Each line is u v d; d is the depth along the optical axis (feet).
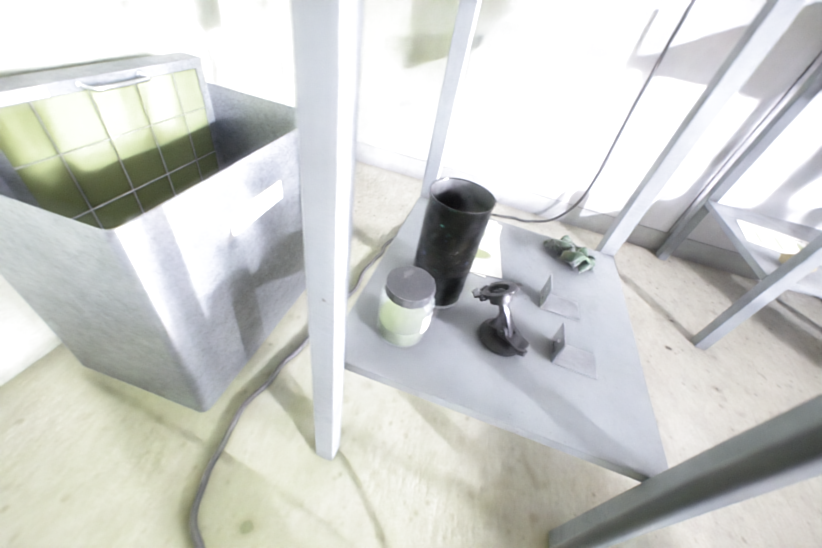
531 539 2.083
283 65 3.815
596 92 3.914
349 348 1.702
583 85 3.909
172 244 1.572
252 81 3.444
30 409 2.178
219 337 2.153
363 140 5.128
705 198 4.109
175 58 2.209
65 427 2.133
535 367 1.798
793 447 0.488
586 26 3.597
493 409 1.587
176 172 2.442
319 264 1.094
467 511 2.133
